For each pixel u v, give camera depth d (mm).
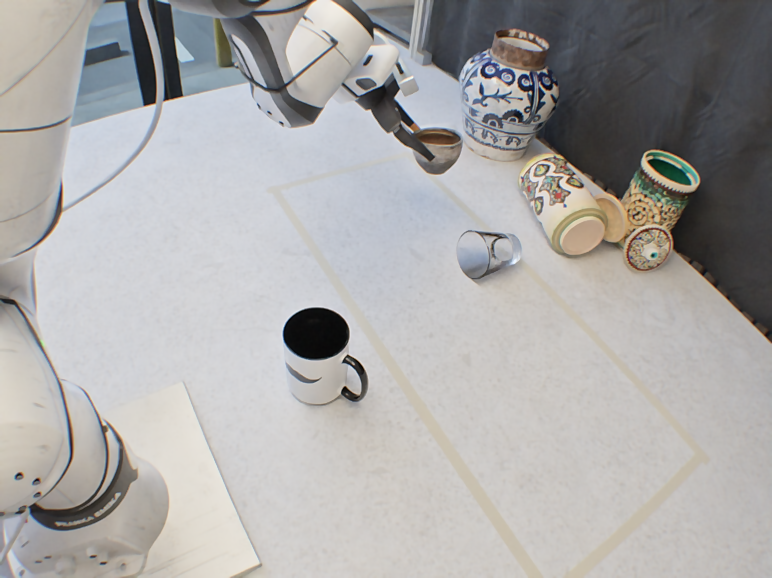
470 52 1360
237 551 542
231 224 929
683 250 998
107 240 875
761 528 606
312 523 588
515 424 704
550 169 954
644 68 927
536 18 1116
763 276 846
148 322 762
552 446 684
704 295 927
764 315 875
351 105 1278
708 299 921
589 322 847
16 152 207
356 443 665
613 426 713
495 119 1052
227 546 544
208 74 3295
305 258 886
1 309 288
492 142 1115
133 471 487
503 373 761
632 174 1061
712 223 921
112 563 502
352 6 559
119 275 821
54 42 192
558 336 820
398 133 717
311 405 696
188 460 608
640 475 661
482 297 862
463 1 1309
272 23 413
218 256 871
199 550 536
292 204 982
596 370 780
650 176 850
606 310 870
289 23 425
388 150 1144
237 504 593
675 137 928
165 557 525
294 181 1033
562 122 1178
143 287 808
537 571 567
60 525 424
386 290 852
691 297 919
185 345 741
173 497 574
